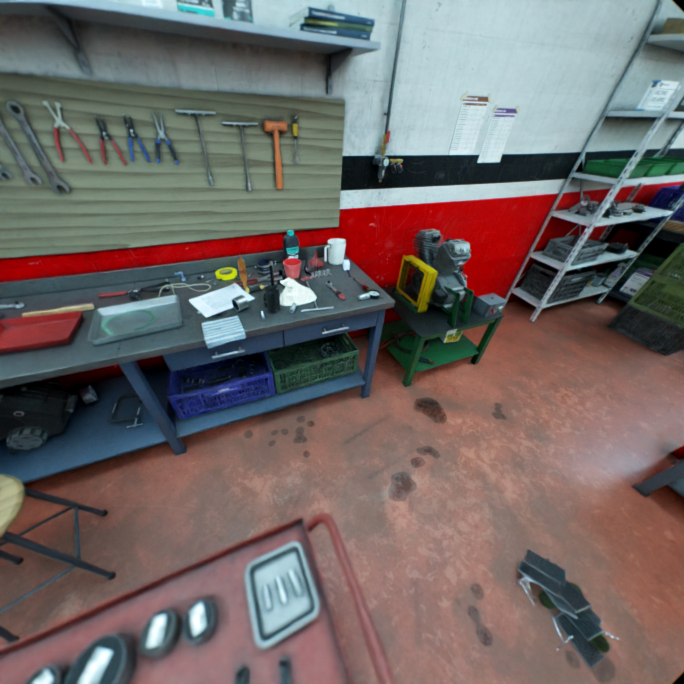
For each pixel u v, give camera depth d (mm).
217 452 1758
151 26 1056
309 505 1545
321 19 1095
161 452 1742
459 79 1646
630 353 2664
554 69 1828
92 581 1273
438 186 2022
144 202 1426
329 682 592
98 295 1486
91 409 1752
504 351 2618
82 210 1357
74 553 1348
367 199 1882
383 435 1898
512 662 1138
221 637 634
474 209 2274
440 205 2128
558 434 1951
